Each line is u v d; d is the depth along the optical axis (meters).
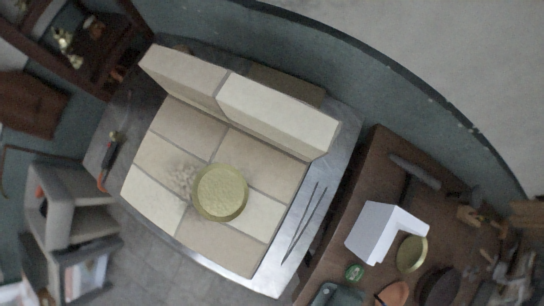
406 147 0.553
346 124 0.564
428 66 0.276
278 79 0.518
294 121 0.325
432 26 0.200
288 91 0.512
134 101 0.575
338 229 0.509
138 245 1.264
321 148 0.317
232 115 0.391
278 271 0.486
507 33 0.097
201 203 0.456
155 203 0.454
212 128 0.492
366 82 0.434
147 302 1.159
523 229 0.389
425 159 0.546
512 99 0.164
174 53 0.351
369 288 0.470
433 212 0.512
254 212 0.456
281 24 0.388
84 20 0.577
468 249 0.476
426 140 0.492
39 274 0.369
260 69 0.524
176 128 0.492
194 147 0.483
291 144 0.383
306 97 0.509
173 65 0.346
